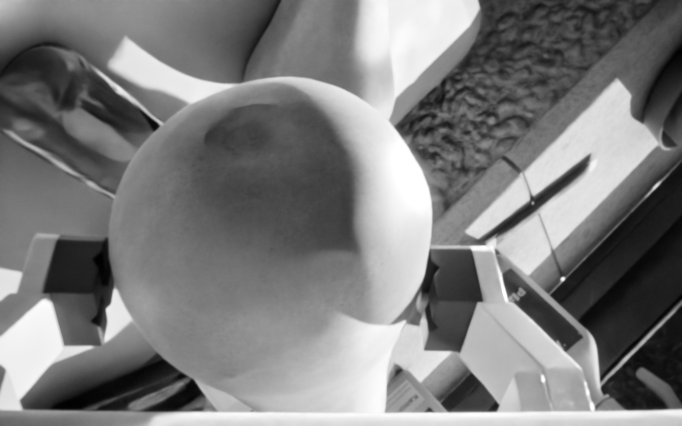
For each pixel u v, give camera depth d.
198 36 0.340
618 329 0.724
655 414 0.135
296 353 0.145
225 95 0.161
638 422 0.133
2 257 0.347
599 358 0.720
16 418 0.122
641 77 0.536
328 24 0.327
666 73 0.550
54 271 0.154
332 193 0.143
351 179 0.145
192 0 0.325
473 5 0.458
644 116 0.581
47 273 0.153
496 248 0.564
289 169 0.144
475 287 0.163
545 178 0.540
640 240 0.713
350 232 0.141
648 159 0.661
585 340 0.520
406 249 0.150
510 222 0.545
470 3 0.454
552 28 0.569
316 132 0.149
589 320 0.736
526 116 0.551
